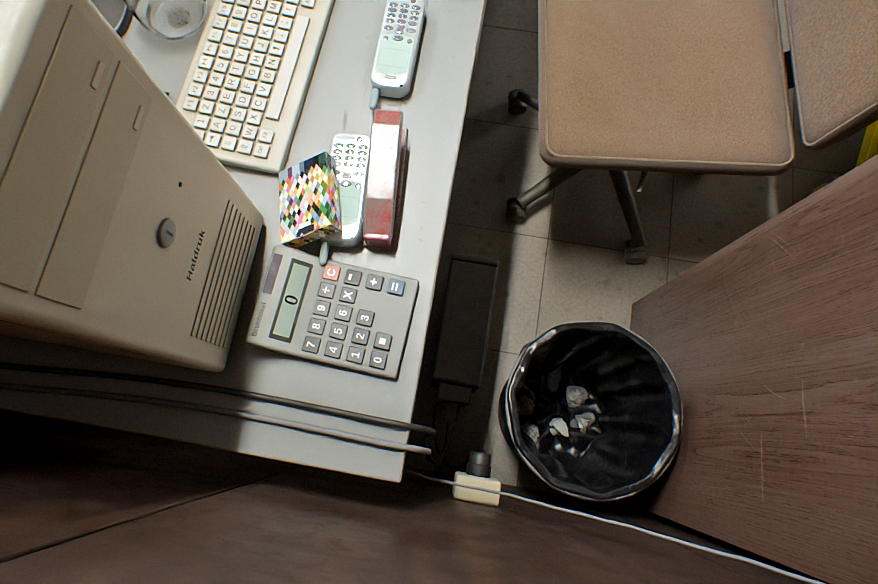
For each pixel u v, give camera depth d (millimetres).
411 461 1260
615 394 1166
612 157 953
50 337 423
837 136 870
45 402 584
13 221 275
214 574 292
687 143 951
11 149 269
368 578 334
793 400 677
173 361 478
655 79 990
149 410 580
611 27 1006
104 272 354
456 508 708
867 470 551
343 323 588
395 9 674
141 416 579
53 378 590
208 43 662
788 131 962
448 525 571
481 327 1094
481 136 1466
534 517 757
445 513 649
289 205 606
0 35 263
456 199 1422
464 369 1073
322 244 604
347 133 634
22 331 401
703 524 841
